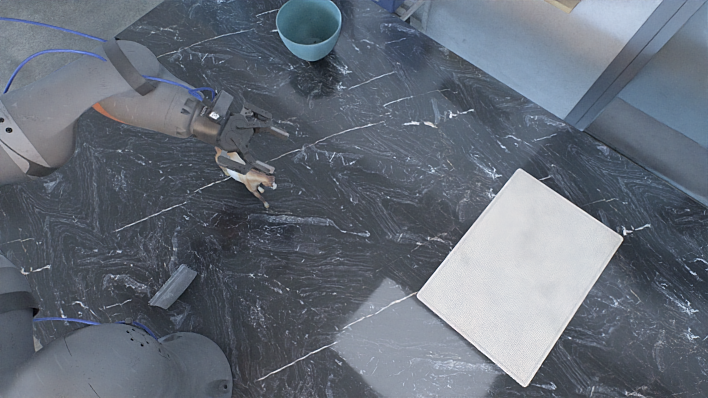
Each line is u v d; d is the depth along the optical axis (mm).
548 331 943
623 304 966
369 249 1027
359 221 1055
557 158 1113
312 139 1150
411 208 1066
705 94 1524
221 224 1059
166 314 976
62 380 518
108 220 1069
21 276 612
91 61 668
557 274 992
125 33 1309
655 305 964
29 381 517
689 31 1413
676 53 1490
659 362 917
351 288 991
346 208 1070
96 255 1034
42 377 518
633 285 982
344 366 925
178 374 717
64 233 1058
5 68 2242
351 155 1129
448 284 988
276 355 937
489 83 1211
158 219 1068
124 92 683
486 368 919
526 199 1067
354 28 1300
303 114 1182
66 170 1127
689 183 1837
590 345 933
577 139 1134
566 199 1068
